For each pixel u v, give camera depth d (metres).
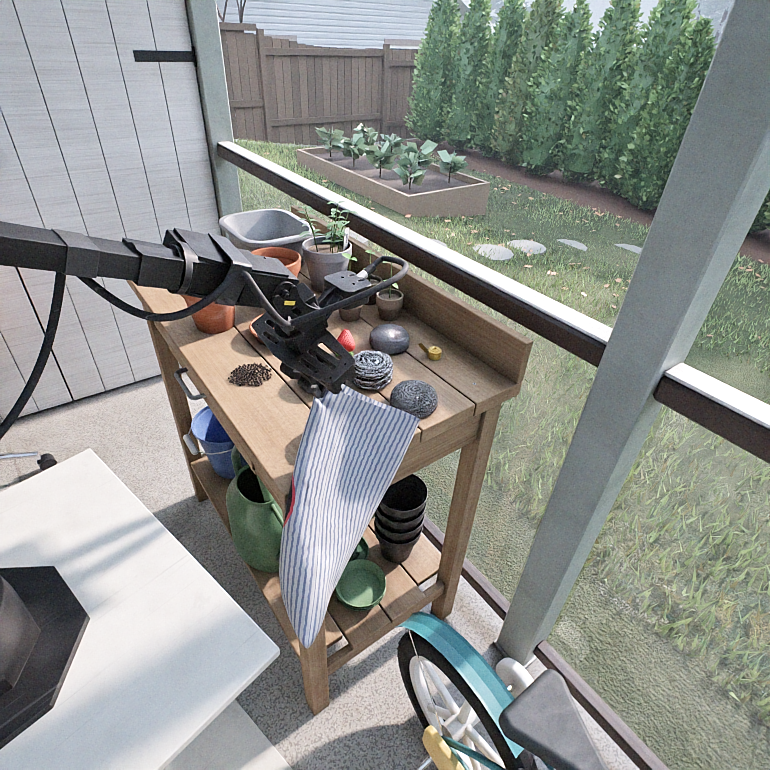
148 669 0.482
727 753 1.189
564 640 1.391
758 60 0.522
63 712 0.449
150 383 2.242
